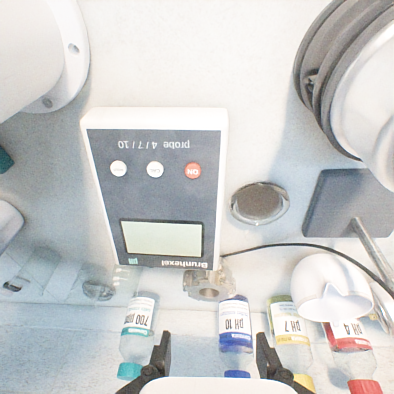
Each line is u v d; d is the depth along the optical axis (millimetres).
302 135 218
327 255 316
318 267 299
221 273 325
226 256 350
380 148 98
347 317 321
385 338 435
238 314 402
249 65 182
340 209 257
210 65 184
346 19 140
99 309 523
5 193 302
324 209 259
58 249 382
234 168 249
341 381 406
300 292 301
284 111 204
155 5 162
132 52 182
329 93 125
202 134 185
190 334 469
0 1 124
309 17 160
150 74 192
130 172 208
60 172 270
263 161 240
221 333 392
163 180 210
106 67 191
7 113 144
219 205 220
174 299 475
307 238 316
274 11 159
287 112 205
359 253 330
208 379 150
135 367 370
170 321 491
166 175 207
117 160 203
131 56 184
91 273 429
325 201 251
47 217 328
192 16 164
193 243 247
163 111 195
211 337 465
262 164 243
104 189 220
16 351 487
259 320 477
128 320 414
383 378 404
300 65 172
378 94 98
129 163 203
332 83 122
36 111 210
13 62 130
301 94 188
